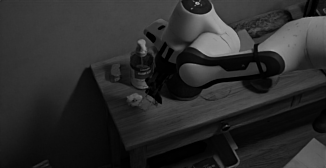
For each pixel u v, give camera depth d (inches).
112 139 89.38
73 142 91.11
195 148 95.73
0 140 83.97
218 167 93.92
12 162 88.99
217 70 52.51
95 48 77.18
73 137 90.13
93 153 95.51
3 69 73.69
